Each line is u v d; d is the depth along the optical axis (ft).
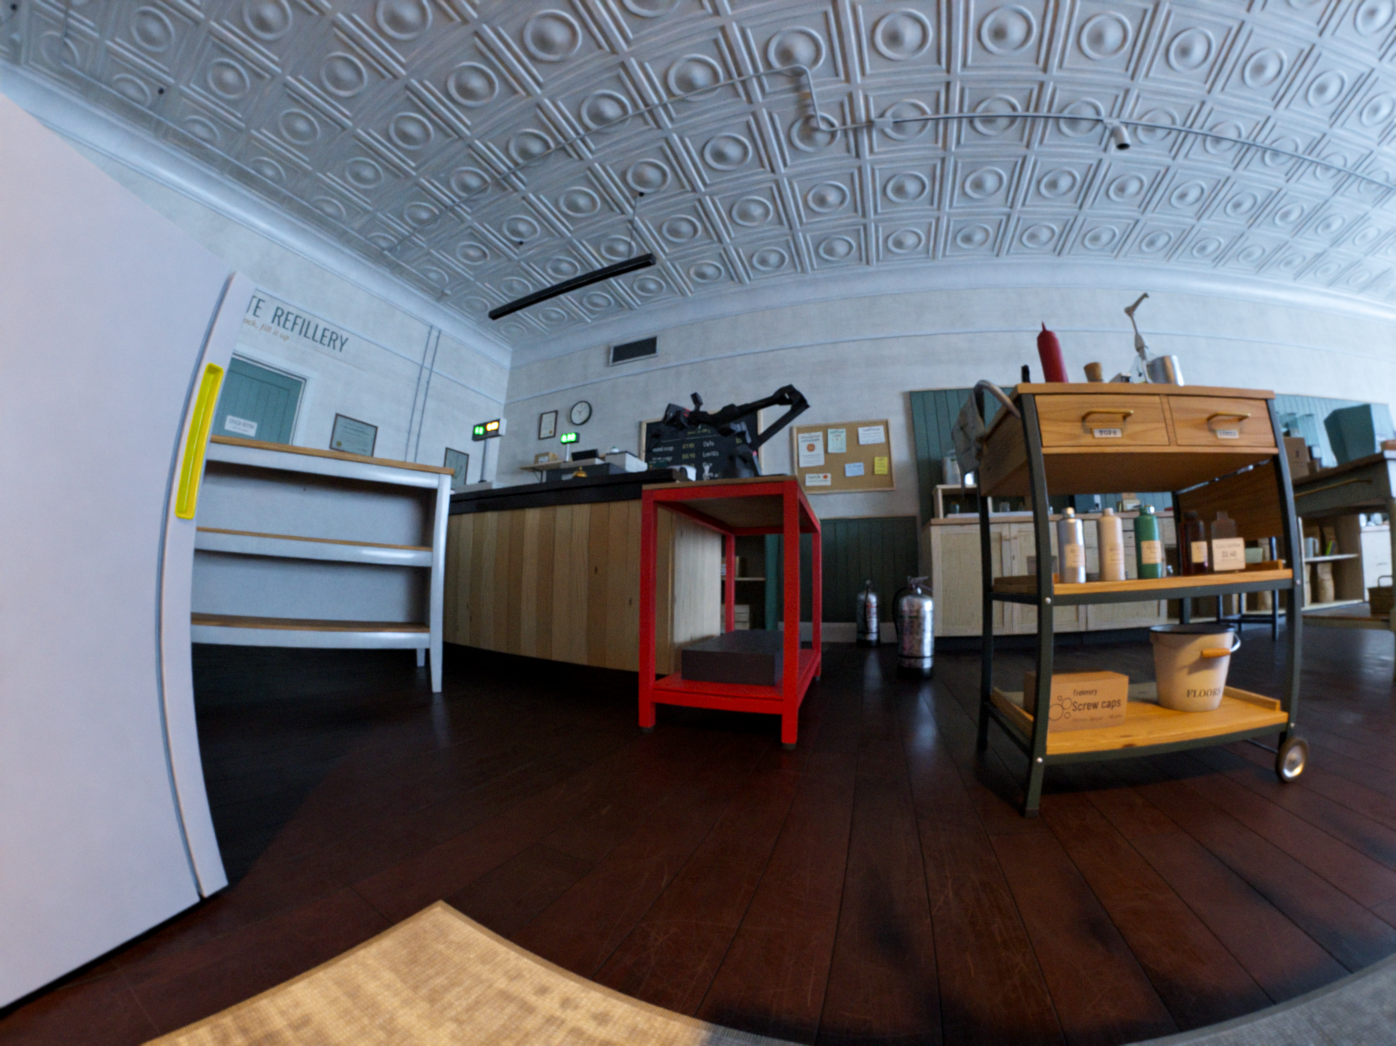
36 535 0.439
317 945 0.894
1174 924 0.839
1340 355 5.519
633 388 14.334
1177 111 3.787
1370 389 4.910
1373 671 1.821
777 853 2.059
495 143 6.878
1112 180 6.168
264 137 4.657
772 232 10.238
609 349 14.938
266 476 4.166
